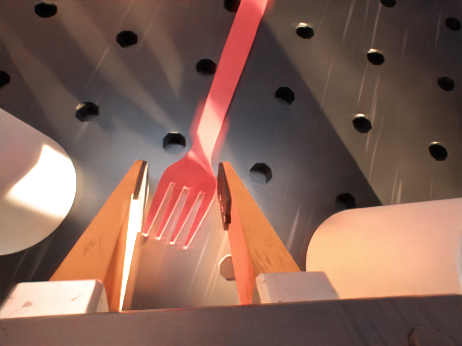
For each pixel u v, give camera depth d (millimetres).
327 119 174
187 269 141
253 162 160
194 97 167
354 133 173
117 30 172
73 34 168
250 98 171
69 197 137
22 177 104
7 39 162
